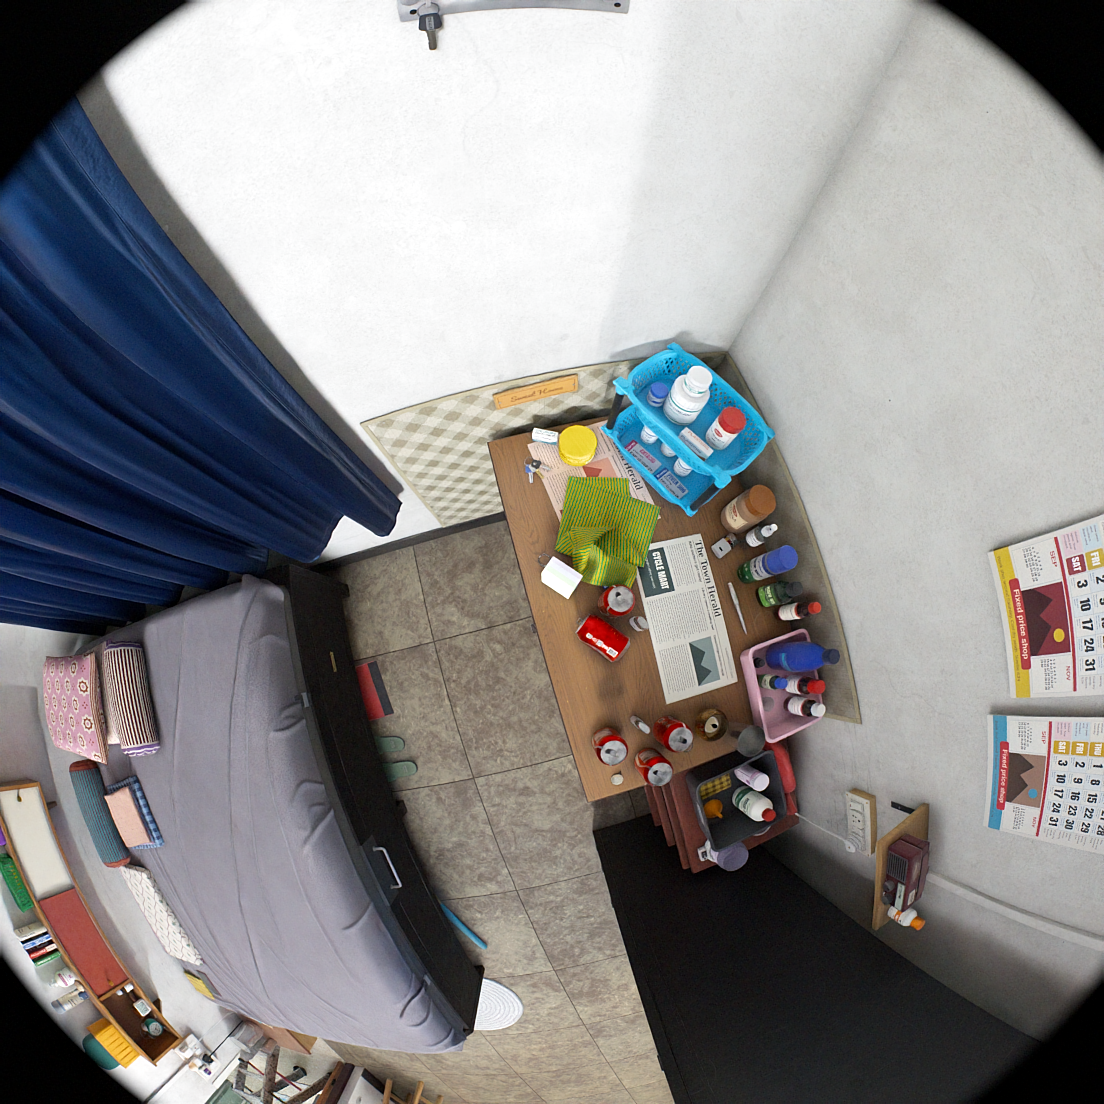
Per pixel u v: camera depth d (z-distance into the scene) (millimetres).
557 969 1263
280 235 295
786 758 832
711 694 865
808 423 681
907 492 485
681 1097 183
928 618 484
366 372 632
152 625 852
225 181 175
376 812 1169
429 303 528
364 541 1457
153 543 589
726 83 190
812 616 826
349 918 738
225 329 334
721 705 860
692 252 526
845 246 390
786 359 670
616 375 874
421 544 1655
